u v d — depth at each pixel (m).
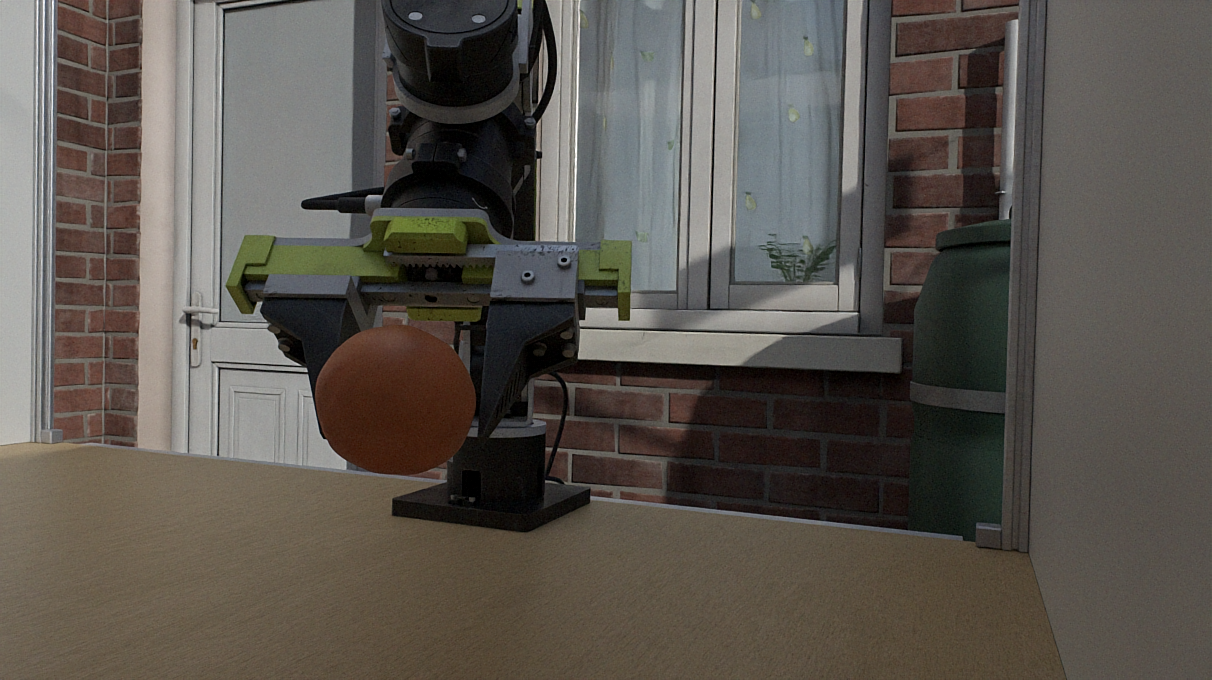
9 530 0.718
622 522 0.794
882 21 1.747
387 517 0.793
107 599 0.553
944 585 0.624
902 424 1.703
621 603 0.567
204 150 2.563
